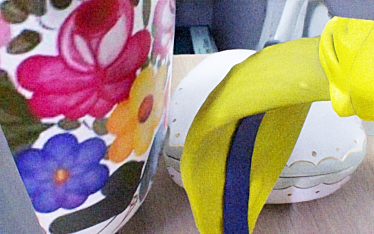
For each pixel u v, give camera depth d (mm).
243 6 1288
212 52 1210
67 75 261
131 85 284
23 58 251
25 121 265
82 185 292
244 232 344
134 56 278
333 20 238
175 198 400
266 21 1160
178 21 1522
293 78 246
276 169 339
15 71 253
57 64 257
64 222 299
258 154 330
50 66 256
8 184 138
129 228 382
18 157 273
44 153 275
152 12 277
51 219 295
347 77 223
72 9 248
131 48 274
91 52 261
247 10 1264
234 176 324
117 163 299
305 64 246
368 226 392
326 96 244
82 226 307
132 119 293
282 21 1018
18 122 264
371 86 213
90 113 275
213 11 1519
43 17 245
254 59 262
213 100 269
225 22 1423
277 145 332
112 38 264
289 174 376
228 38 1407
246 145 318
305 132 383
